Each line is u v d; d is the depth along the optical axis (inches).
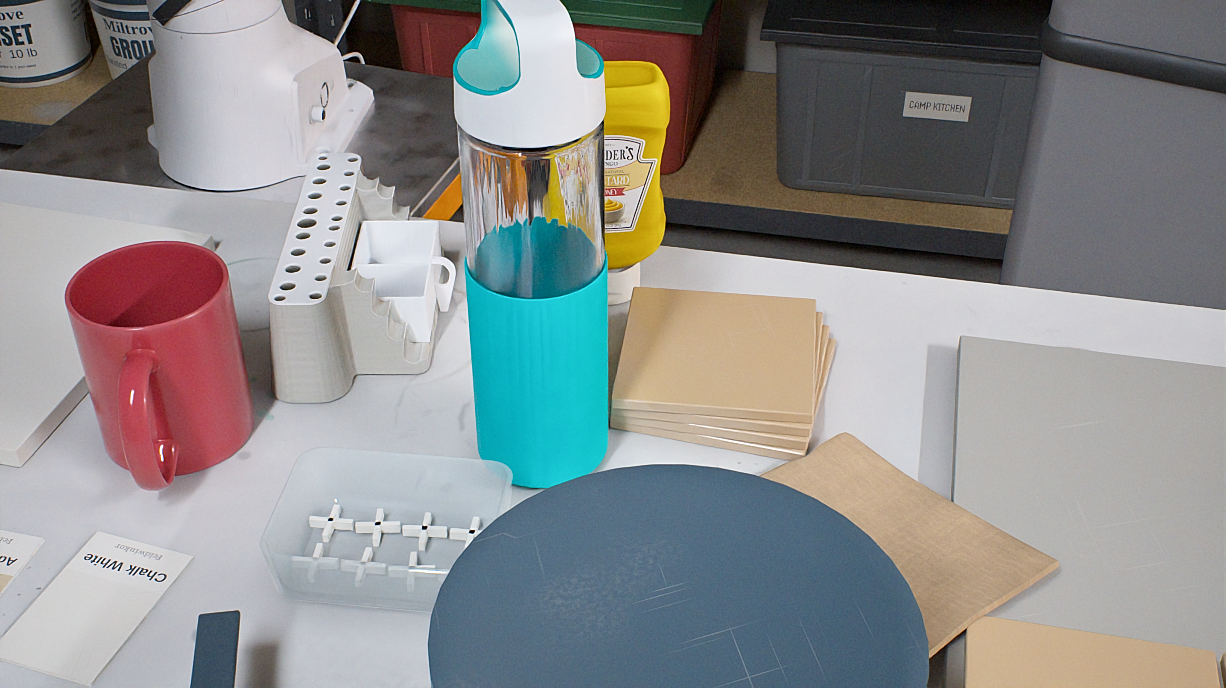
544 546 22.93
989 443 30.95
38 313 34.69
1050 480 30.02
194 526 29.65
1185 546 28.51
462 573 22.34
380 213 35.92
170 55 48.98
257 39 48.97
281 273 32.36
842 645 21.31
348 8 106.92
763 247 91.25
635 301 34.01
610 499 23.78
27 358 33.30
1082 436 31.13
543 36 24.48
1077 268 63.61
